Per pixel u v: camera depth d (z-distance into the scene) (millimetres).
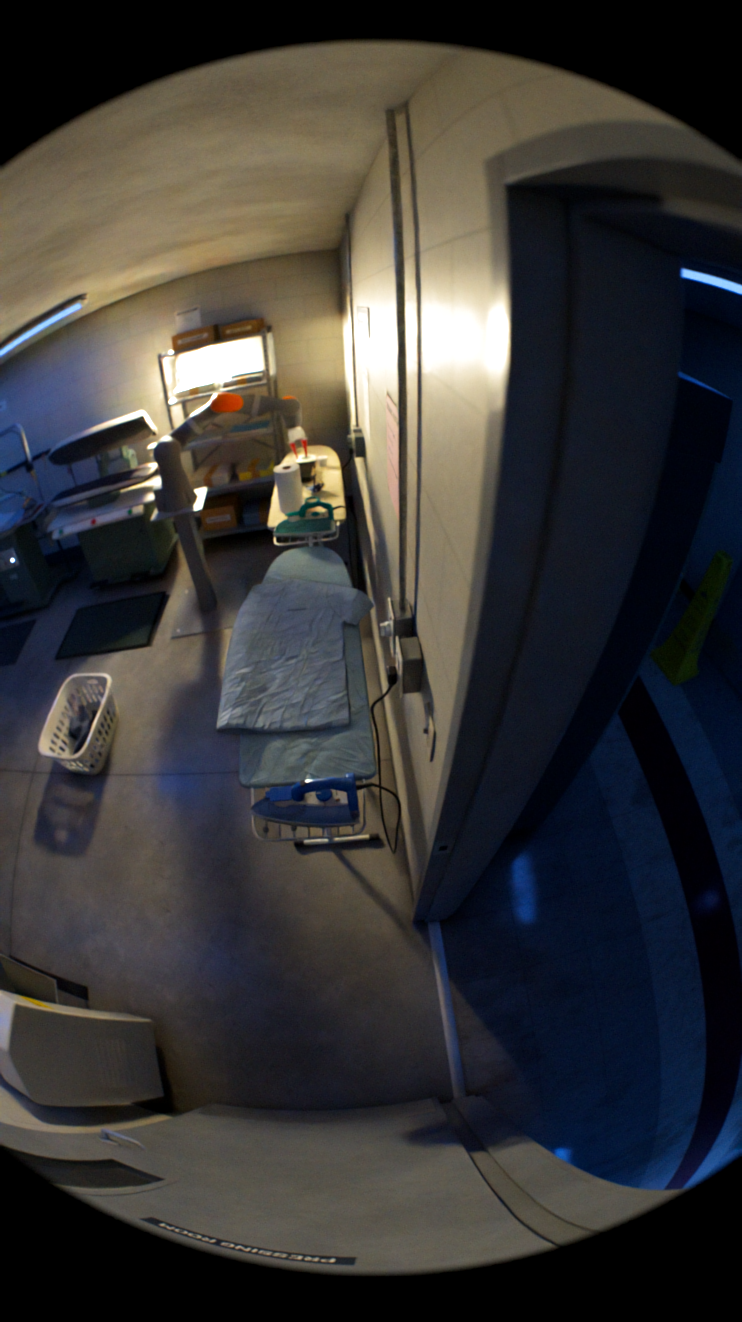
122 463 3179
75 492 2702
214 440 2906
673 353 234
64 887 1618
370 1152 502
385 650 1866
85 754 1959
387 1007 1361
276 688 1366
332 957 1528
